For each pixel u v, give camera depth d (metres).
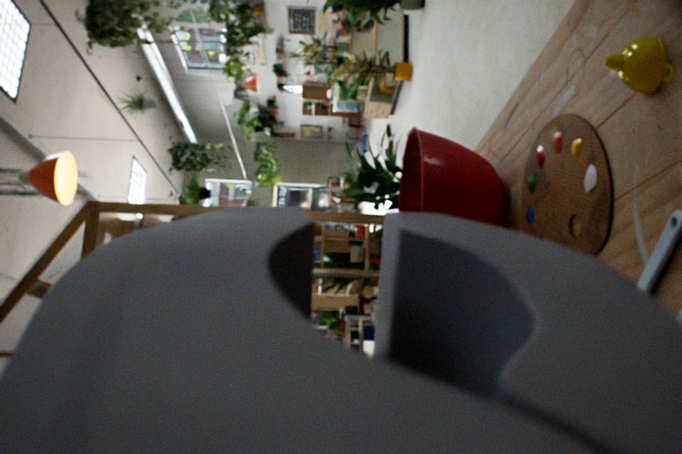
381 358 0.123
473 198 0.969
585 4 0.723
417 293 0.101
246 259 0.076
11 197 8.418
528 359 0.057
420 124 7.156
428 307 0.099
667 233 0.517
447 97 5.600
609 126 0.652
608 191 0.641
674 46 0.526
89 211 4.782
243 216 0.109
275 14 12.832
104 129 12.004
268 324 0.060
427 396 0.051
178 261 0.074
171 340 0.056
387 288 0.119
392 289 0.111
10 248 8.455
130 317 0.060
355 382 0.052
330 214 4.884
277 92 16.430
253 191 19.290
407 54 8.528
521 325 0.070
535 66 0.900
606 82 0.662
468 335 0.088
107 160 12.279
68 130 10.266
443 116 5.759
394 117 9.942
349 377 0.053
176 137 18.027
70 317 0.059
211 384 0.050
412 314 0.103
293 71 15.264
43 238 9.512
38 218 9.303
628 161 0.607
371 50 8.665
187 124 17.070
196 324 0.059
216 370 0.052
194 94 16.671
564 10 2.823
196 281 0.068
